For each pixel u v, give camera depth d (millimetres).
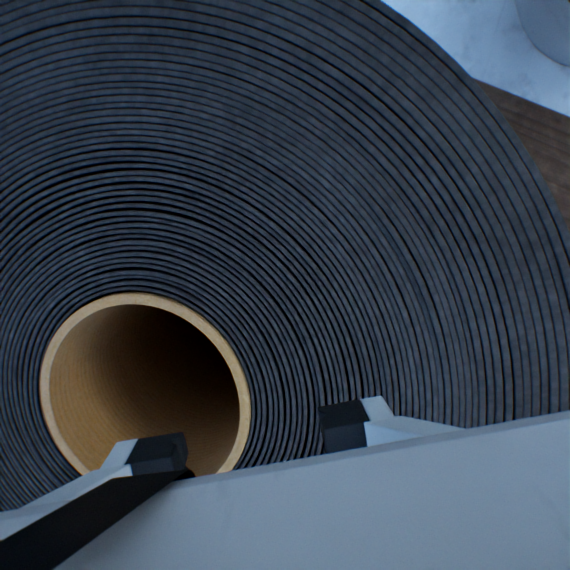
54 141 214
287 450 222
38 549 59
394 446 86
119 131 209
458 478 73
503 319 199
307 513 71
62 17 202
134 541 72
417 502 70
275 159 201
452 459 78
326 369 214
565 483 68
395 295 203
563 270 192
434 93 187
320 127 196
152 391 308
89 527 65
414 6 585
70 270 223
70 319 226
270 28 192
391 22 186
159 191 213
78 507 75
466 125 188
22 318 233
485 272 196
